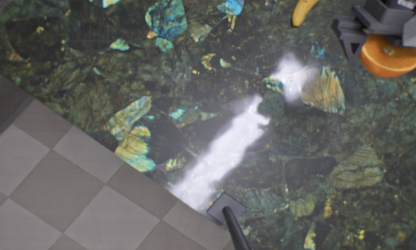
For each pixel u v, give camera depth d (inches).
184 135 30.17
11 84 65.82
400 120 30.38
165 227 63.15
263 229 29.36
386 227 29.41
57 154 64.46
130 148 30.04
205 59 30.89
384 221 29.46
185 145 30.08
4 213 63.32
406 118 30.40
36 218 63.24
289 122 30.32
